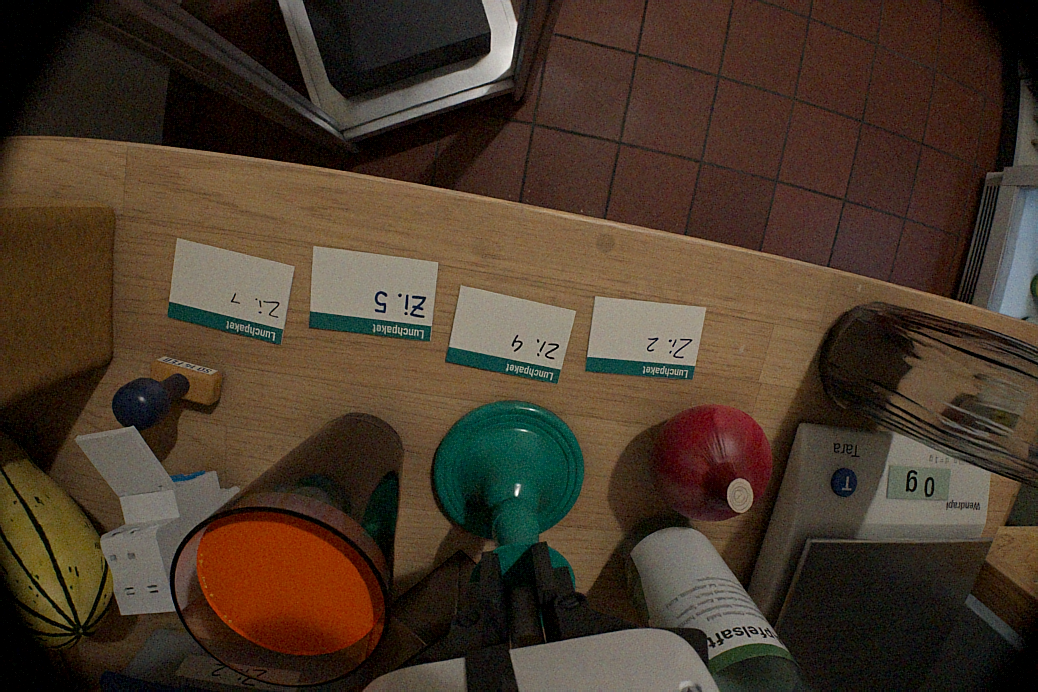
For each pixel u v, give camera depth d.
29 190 0.265
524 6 0.636
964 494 0.349
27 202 0.208
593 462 0.344
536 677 0.126
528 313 0.314
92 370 0.297
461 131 1.075
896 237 1.225
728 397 0.342
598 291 0.316
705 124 1.117
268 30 0.984
